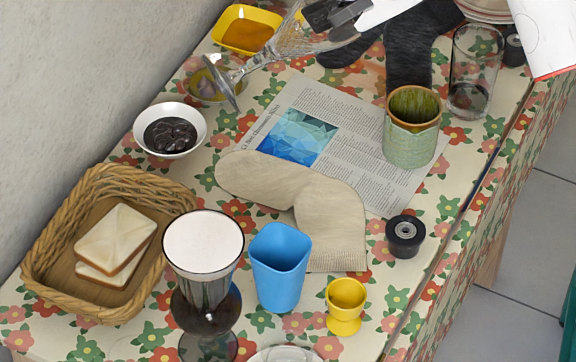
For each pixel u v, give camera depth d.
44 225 1.628
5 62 1.400
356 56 1.816
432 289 1.592
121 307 1.478
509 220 2.362
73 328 1.519
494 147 1.727
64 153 1.606
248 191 1.658
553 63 1.157
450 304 1.723
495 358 2.382
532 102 1.803
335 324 1.518
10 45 1.396
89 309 1.473
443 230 1.627
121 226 1.576
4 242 1.548
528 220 2.596
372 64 1.816
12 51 1.405
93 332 1.516
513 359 2.381
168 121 1.719
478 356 2.384
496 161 1.731
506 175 1.759
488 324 2.431
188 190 1.589
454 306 1.765
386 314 1.542
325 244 1.605
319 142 1.717
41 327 1.519
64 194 1.647
